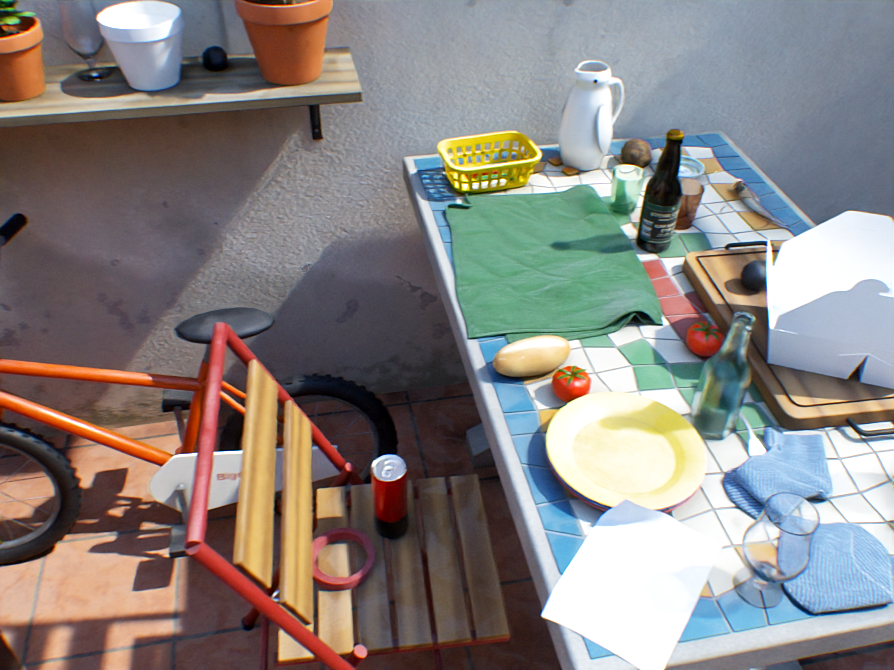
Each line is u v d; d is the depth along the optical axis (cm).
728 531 104.9
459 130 181.4
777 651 94.9
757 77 187.8
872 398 119.2
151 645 170.8
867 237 124.9
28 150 165.3
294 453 127.8
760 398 123.5
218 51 152.2
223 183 178.4
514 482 110.9
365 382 224.7
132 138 167.9
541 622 176.0
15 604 177.6
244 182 179.2
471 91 176.1
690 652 92.4
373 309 208.9
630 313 134.6
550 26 170.3
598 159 173.8
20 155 165.6
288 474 122.9
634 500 105.3
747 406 122.1
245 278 195.2
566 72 177.6
